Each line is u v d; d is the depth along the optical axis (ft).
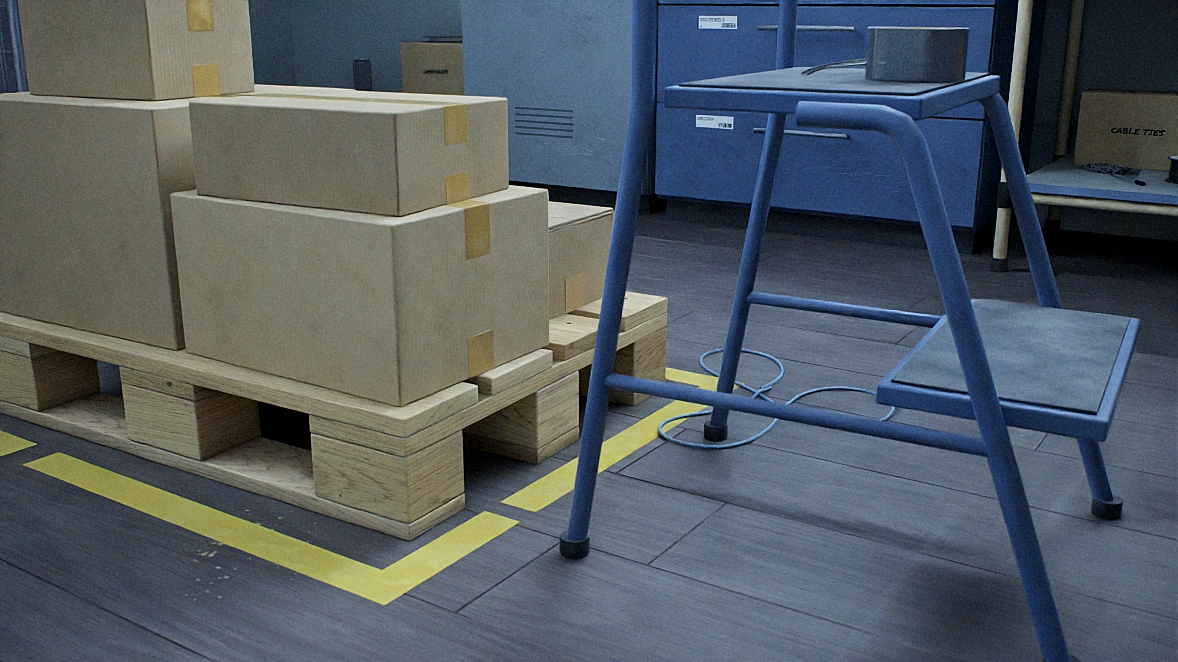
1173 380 5.718
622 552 3.916
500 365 4.433
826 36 8.647
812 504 4.294
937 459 4.720
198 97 4.834
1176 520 4.157
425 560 3.852
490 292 4.296
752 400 3.419
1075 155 8.687
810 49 8.742
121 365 4.638
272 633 3.405
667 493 4.390
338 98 4.348
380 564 3.828
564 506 4.275
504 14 10.369
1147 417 5.202
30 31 4.868
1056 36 9.288
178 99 4.734
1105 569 3.796
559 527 4.103
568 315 5.147
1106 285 7.665
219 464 4.490
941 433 3.154
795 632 3.417
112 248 4.651
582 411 5.273
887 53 3.463
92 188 4.624
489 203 4.208
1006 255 8.578
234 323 4.366
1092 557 3.879
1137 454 4.772
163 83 4.654
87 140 4.566
